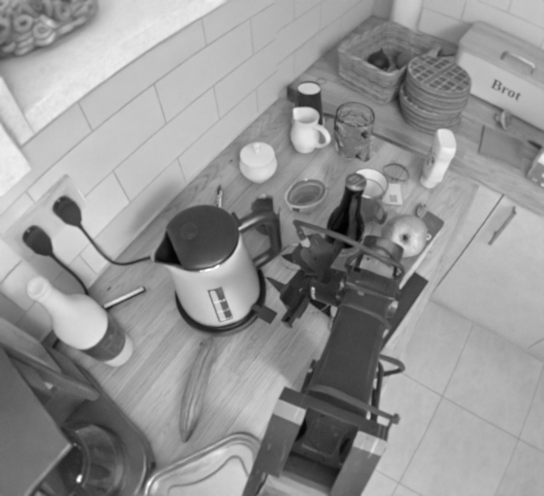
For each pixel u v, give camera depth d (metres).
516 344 1.545
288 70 1.062
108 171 0.669
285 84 1.090
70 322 0.509
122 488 0.527
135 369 0.673
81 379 0.578
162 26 0.270
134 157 0.711
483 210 1.060
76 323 0.516
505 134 0.981
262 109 1.036
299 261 0.533
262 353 0.689
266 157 0.845
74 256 0.691
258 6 0.784
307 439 0.282
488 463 1.318
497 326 1.430
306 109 0.896
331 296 0.556
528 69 0.933
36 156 0.518
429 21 1.248
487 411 1.431
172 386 0.657
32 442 0.314
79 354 0.686
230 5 0.709
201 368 0.641
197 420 0.611
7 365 0.354
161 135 0.746
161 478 0.502
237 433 0.539
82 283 0.694
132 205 0.774
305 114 0.907
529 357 1.541
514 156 0.942
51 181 0.566
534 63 0.955
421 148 0.987
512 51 0.983
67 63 0.240
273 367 0.675
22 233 0.548
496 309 1.357
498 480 1.277
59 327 0.510
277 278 0.768
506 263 1.155
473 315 1.477
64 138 0.549
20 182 0.514
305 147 0.920
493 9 1.067
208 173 0.920
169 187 0.855
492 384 1.490
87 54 0.244
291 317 0.573
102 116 0.594
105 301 0.745
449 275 1.384
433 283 0.756
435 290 1.510
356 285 0.435
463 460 1.335
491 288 1.289
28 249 0.573
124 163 0.695
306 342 0.698
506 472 1.291
